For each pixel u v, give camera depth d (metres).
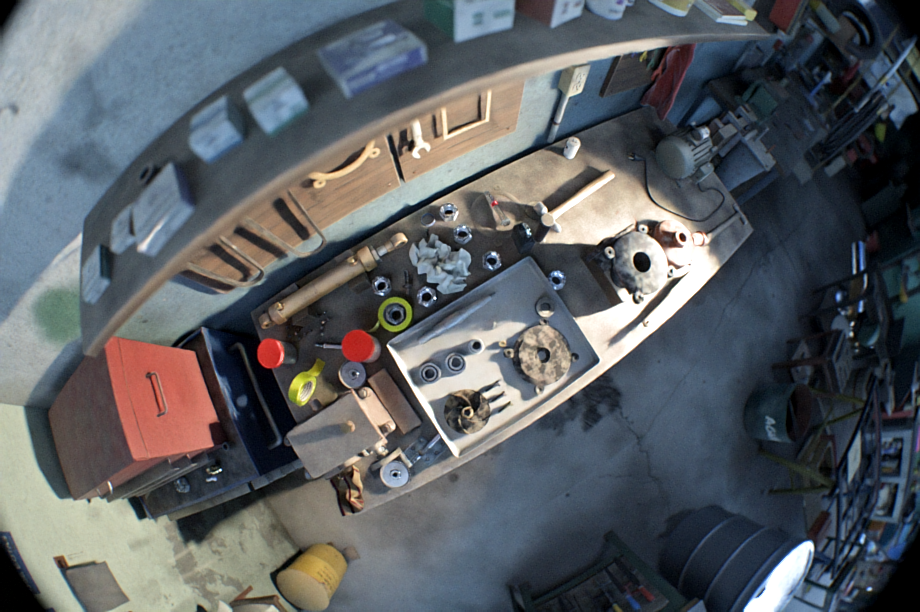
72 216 0.253
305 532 1.386
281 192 0.283
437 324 0.832
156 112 0.272
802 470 0.968
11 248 0.145
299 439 0.606
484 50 0.305
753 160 0.890
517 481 1.476
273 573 1.023
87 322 0.231
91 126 0.196
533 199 0.925
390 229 0.907
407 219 0.914
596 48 0.314
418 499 1.458
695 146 0.788
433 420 0.750
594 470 1.473
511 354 0.799
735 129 0.874
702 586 0.809
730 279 1.729
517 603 1.155
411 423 0.758
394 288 0.862
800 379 1.346
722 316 1.666
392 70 0.288
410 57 0.284
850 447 0.651
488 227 0.903
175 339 0.741
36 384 0.317
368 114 0.281
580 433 1.532
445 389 0.790
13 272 0.164
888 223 1.470
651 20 0.346
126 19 0.130
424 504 1.450
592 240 0.889
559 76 0.710
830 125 1.704
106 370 0.392
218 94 0.310
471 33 0.308
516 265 0.852
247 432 0.713
